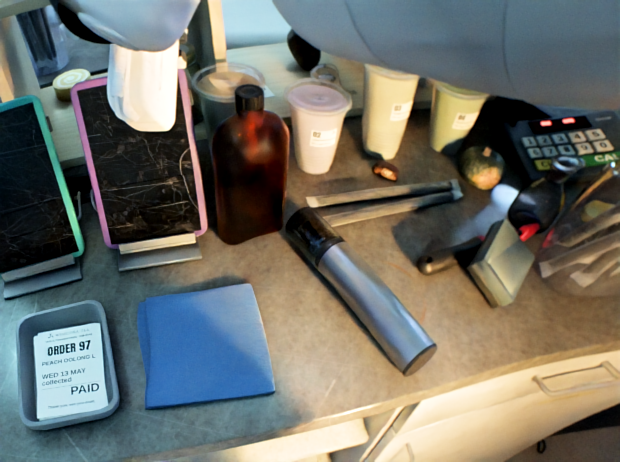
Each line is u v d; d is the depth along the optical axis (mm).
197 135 769
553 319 441
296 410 481
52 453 521
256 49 898
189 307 583
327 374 494
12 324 641
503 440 771
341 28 113
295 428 478
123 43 243
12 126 569
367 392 468
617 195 513
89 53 1098
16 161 592
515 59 75
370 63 126
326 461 920
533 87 79
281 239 617
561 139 550
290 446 727
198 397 512
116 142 576
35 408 555
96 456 508
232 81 605
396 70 121
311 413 474
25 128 571
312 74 725
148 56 364
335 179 657
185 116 553
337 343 511
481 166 549
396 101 565
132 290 627
